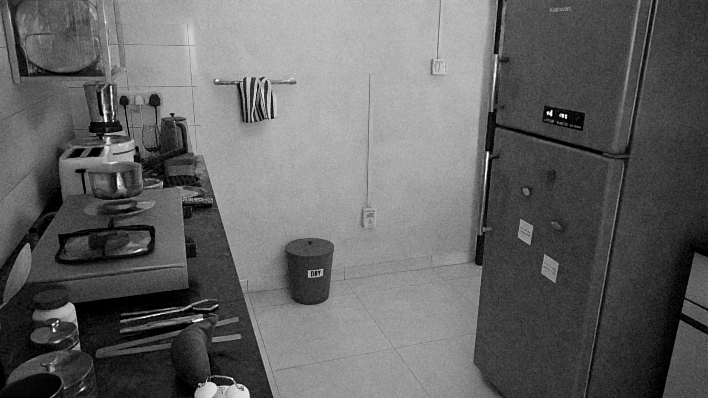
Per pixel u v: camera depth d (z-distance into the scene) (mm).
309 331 2670
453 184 3335
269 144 2867
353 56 2884
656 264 1672
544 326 1833
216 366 985
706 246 1565
